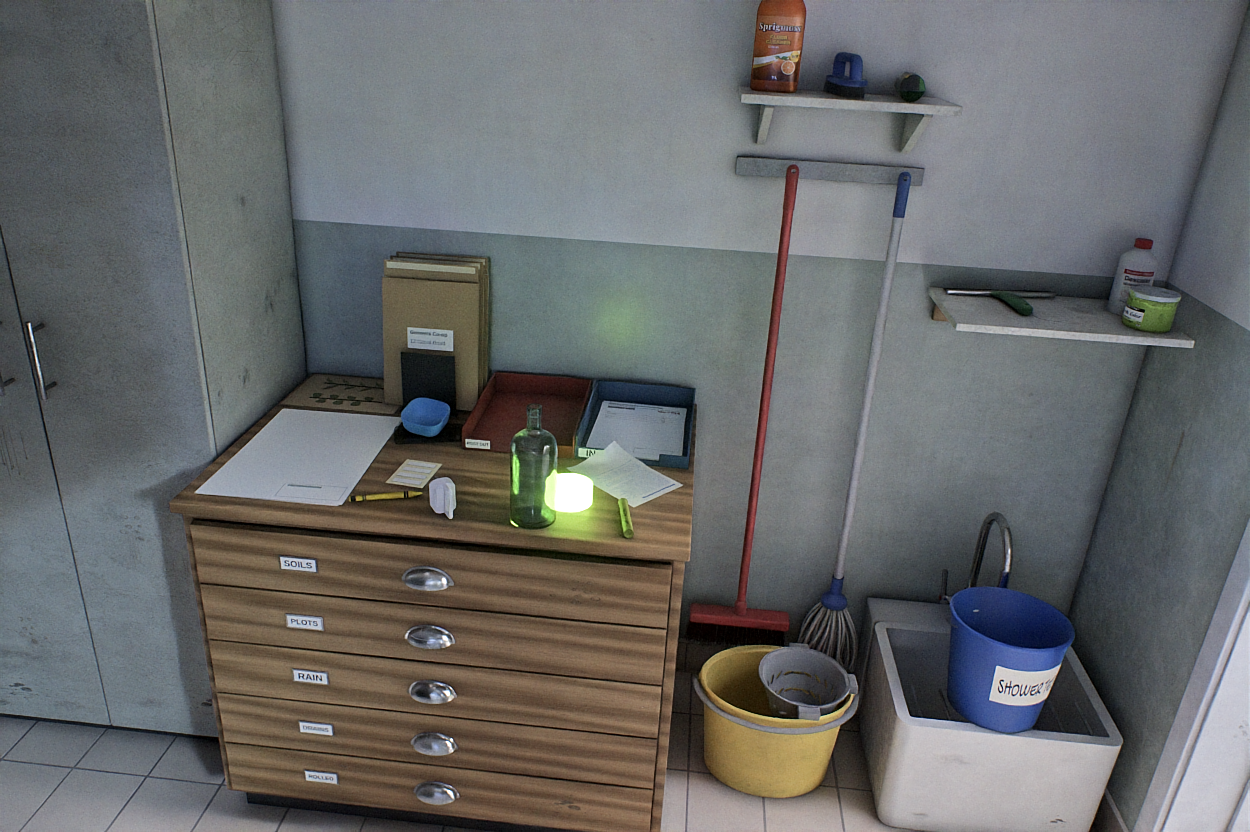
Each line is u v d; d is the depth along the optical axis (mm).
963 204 2111
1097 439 2304
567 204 2197
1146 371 2193
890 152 2081
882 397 2314
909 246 2160
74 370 1926
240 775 2071
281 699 1971
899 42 1990
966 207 2113
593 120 2115
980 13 1953
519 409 2261
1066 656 2336
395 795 2050
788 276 2215
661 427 2195
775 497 2454
